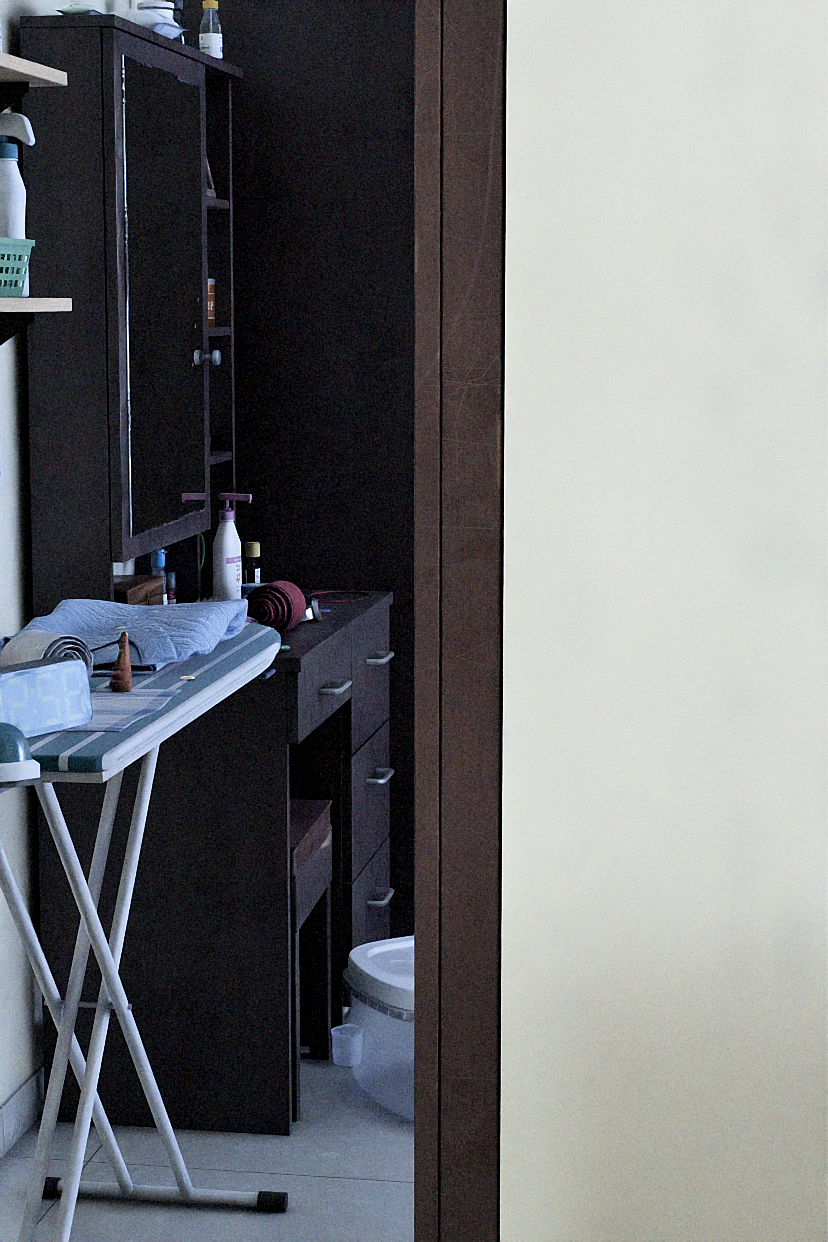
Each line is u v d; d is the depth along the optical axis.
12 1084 3.502
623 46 0.996
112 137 3.369
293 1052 3.578
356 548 4.277
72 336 3.420
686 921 1.045
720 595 1.022
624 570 1.027
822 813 1.027
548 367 1.021
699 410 1.012
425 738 1.054
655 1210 1.066
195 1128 3.560
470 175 1.016
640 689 1.034
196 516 3.880
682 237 1.003
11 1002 3.489
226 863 3.492
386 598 4.147
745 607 1.021
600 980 1.055
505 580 1.037
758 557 1.017
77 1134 2.817
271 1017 3.514
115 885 3.527
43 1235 3.158
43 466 3.455
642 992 1.053
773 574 1.017
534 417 1.025
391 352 4.215
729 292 1.003
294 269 4.225
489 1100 1.073
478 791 1.054
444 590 1.043
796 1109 1.048
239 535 4.311
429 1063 1.075
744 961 1.043
